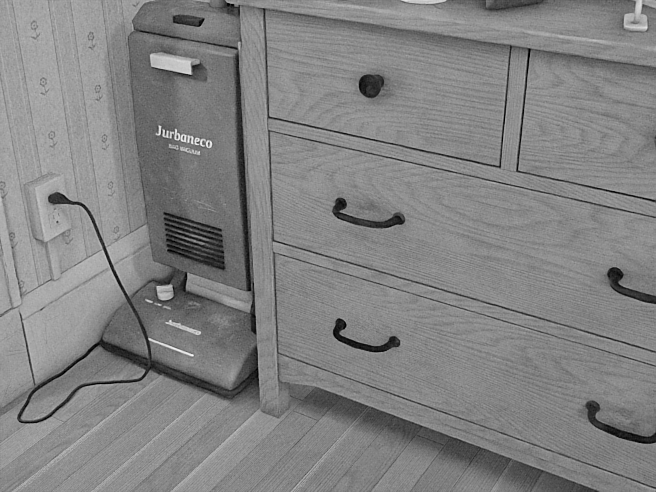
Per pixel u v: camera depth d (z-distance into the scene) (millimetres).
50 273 1800
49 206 1708
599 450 1366
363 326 1512
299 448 1648
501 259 1317
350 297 1500
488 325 1378
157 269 2060
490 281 1343
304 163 1434
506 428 1442
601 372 1308
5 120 1616
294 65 1366
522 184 1248
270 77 1399
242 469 1602
